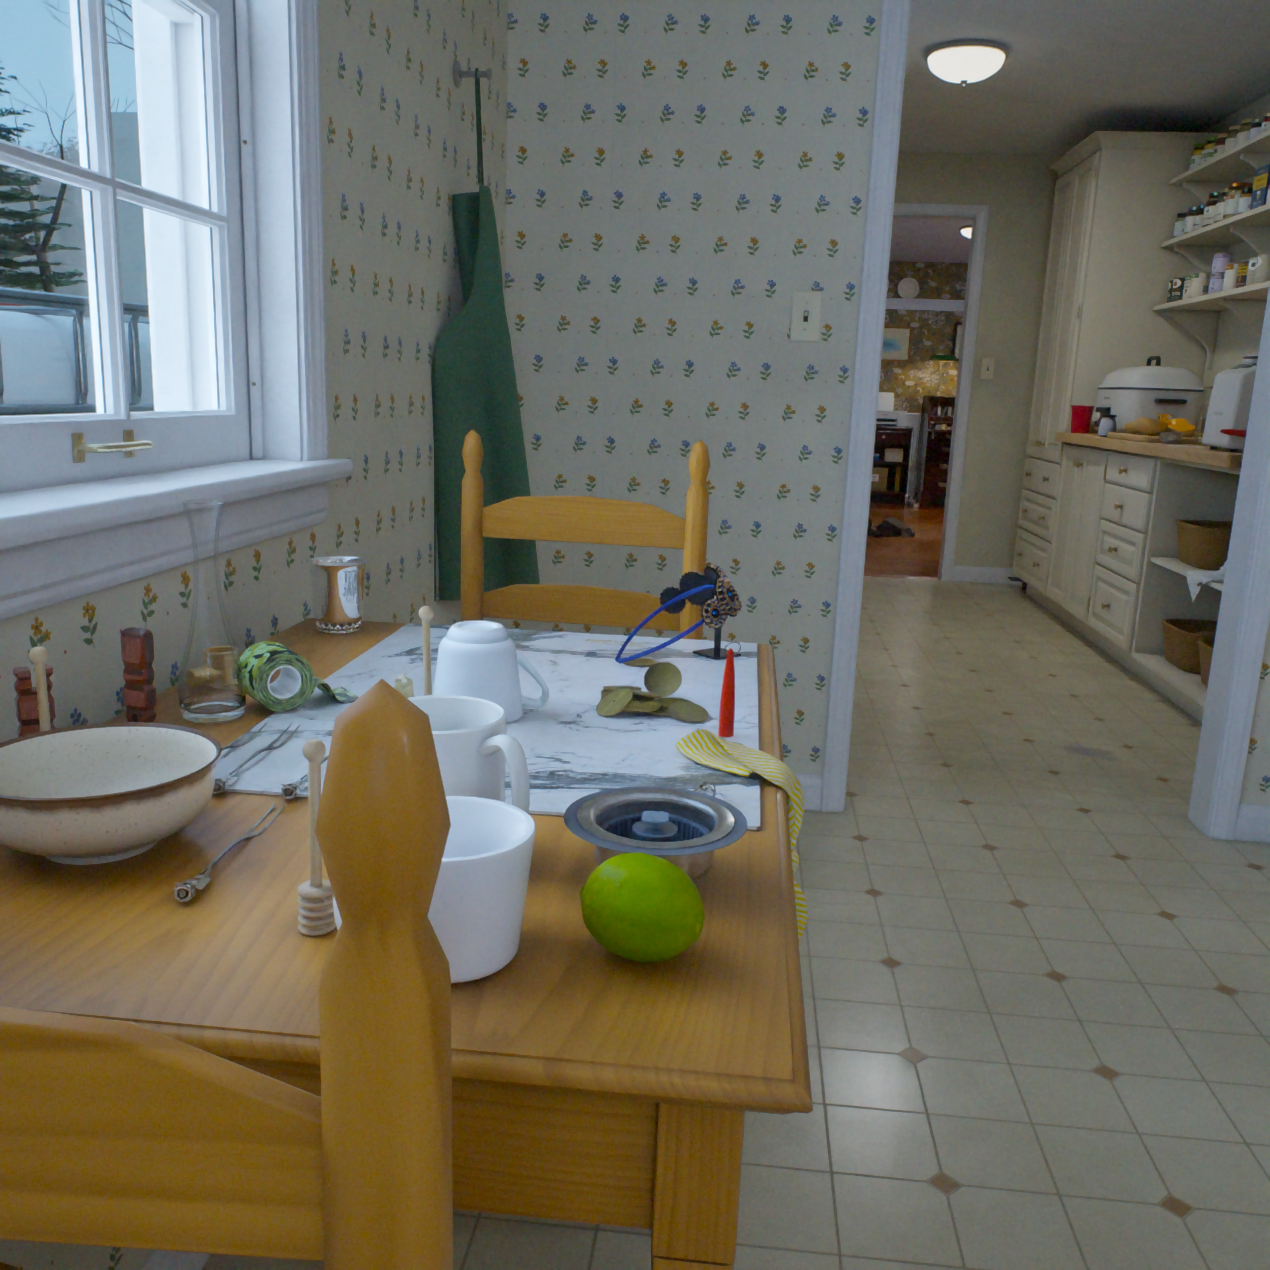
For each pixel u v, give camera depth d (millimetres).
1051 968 2124
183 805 699
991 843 2713
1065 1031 1913
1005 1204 1495
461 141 2237
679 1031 542
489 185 2486
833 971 2083
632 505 1599
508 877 569
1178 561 4114
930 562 7327
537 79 2588
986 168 6122
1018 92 4869
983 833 2774
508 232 2667
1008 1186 1530
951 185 6158
